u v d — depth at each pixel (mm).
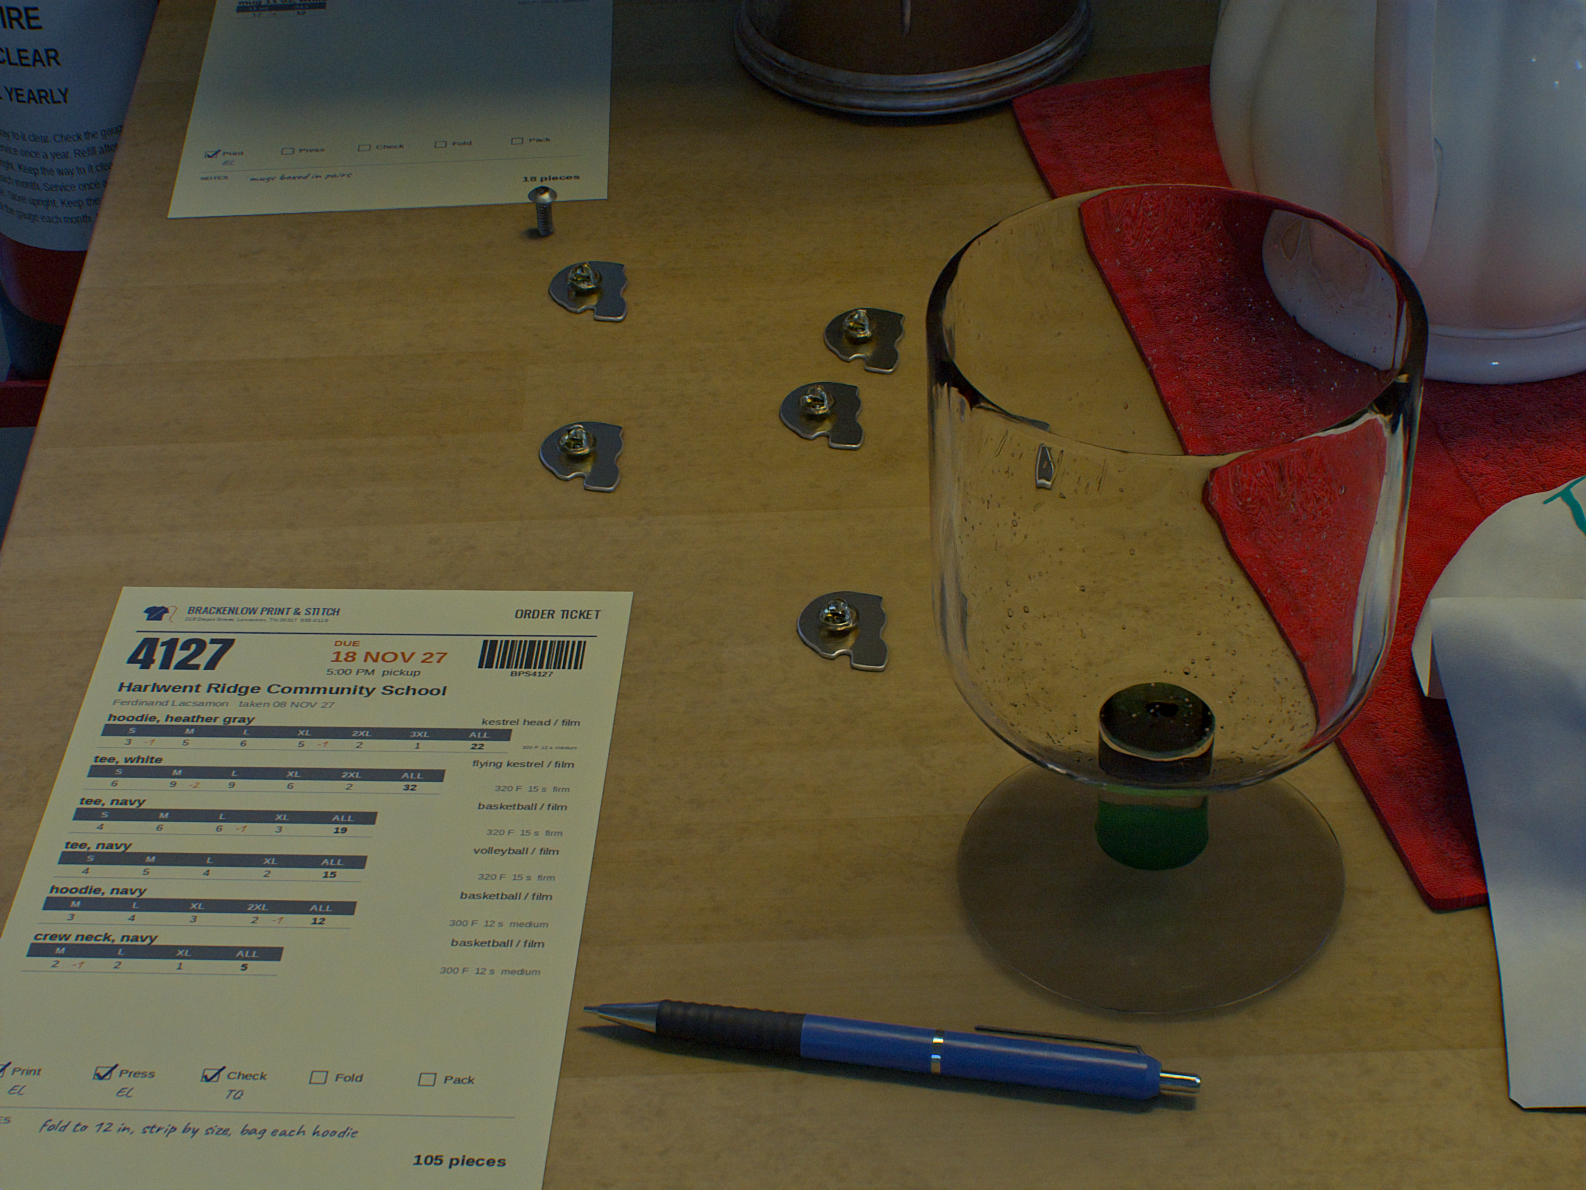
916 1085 741
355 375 970
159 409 959
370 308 997
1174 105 1069
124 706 854
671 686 853
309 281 1010
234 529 913
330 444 943
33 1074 752
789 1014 747
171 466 937
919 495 914
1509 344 931
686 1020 748
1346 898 784
